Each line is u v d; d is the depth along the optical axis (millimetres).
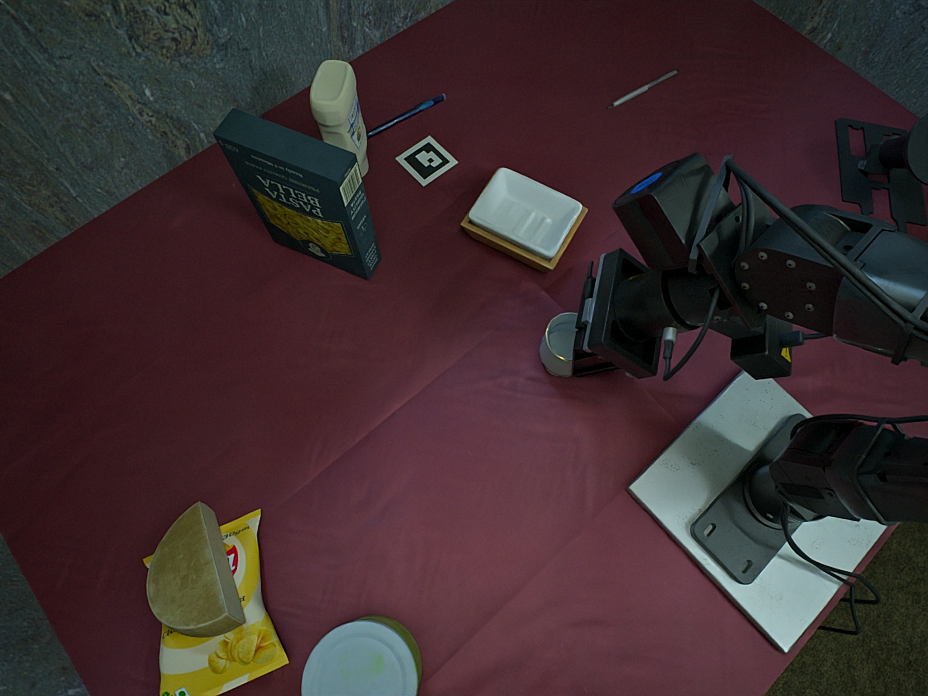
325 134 629
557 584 550
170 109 660
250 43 669
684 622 539
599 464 594
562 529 569
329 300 659
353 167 509
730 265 377
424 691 514
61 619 529
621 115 769
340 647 459
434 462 592
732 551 543
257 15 648
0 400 607
